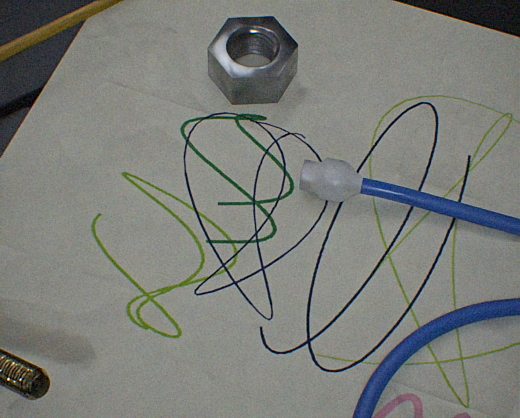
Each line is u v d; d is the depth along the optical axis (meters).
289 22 0.542
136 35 0.538
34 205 0.492
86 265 0.478
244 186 0.497
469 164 0.504
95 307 0.469
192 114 0.516
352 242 0.484
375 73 0.528
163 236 0.485
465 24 0.542
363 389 0.448
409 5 0.548
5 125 0.513
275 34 0.517
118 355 0.458
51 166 0.502
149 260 0.479
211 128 0.512
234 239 0.485
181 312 0.468
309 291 0.473
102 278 0.475
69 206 0.492
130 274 0.476
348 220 0.489
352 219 0.490
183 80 0.525
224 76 0.511
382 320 0.467
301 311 0.468
